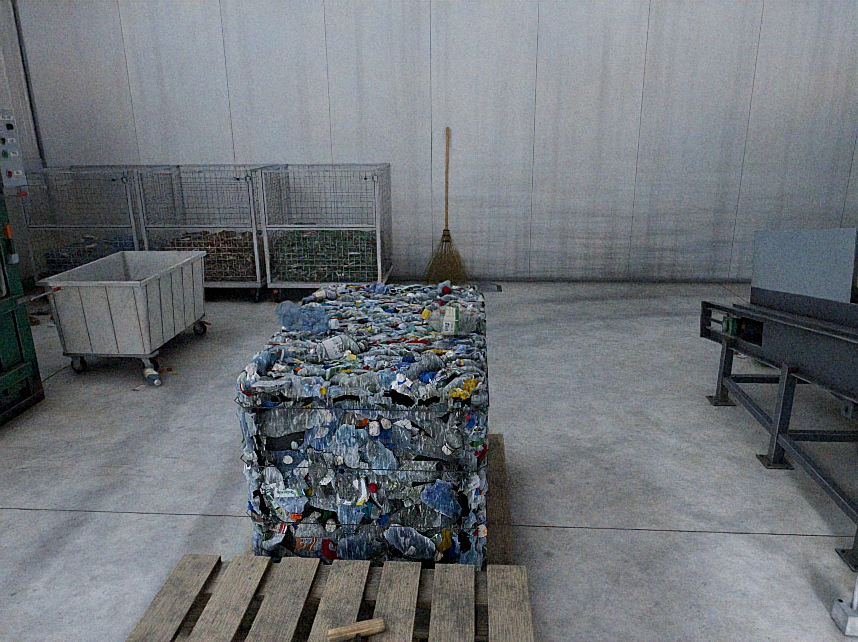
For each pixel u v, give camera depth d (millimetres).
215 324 5049
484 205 6118
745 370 4000
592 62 5684
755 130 5750
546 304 5492
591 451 3043
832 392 2444
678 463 2927
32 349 3601
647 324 4923
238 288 6152
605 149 5890
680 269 6162
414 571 1619
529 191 6050
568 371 4018
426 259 6313
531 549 2351
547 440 3153
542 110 5831
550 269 6253
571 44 5653
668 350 4363
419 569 1626
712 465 2907
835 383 2484
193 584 1582
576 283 6189
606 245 6146
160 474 2887
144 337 3934
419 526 1811
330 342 1857
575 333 4734
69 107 6131
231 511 2604
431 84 5835
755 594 2116
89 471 2919
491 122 5893
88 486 2797
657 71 5667
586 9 5564
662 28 5564
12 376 3388
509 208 6110
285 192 6220
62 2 5858
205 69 5939
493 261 6270
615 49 5640
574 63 5697
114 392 3782
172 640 1421
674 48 5603
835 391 2437
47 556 2344
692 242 6079
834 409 3451
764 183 5877
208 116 6062
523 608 1490
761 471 2853
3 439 3228
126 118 6123
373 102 5917
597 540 2397
